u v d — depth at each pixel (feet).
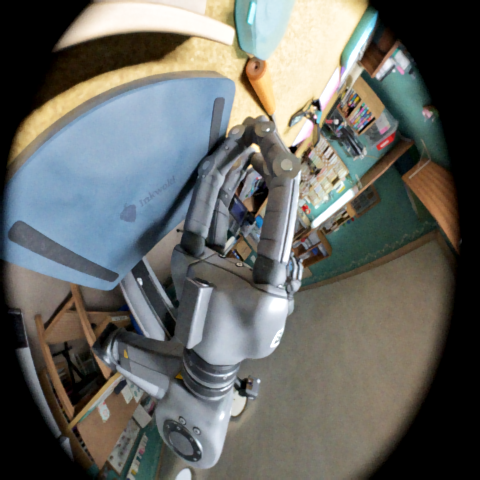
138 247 0.361
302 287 7.601
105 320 2.931
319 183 3.778
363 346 2.182
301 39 0.254
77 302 1.548
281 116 0.692
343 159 2.989
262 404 3.772
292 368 4.119
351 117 1.893
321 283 6.136
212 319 0.213
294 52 0.302
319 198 4.038
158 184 0.285
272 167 0.251
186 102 0.194
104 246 0.229
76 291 1.614
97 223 0.183
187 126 0.239
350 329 2.978
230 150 0.331
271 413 3.164
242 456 2.290
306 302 6.413
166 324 1.847
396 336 1.359
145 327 1.575
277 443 2.100
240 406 4.245
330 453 1.001
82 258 0.175
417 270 1.373
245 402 4.395
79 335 1.973
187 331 0.188
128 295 1.632
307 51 0.323
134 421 4.007
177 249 0.298
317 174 3.311
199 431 0.193
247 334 0.217
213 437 0.189
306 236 4.920
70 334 1.599
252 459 2.045
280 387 3.843
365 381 1.533
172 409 0.219
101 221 0.190
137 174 0.214
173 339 1.498
